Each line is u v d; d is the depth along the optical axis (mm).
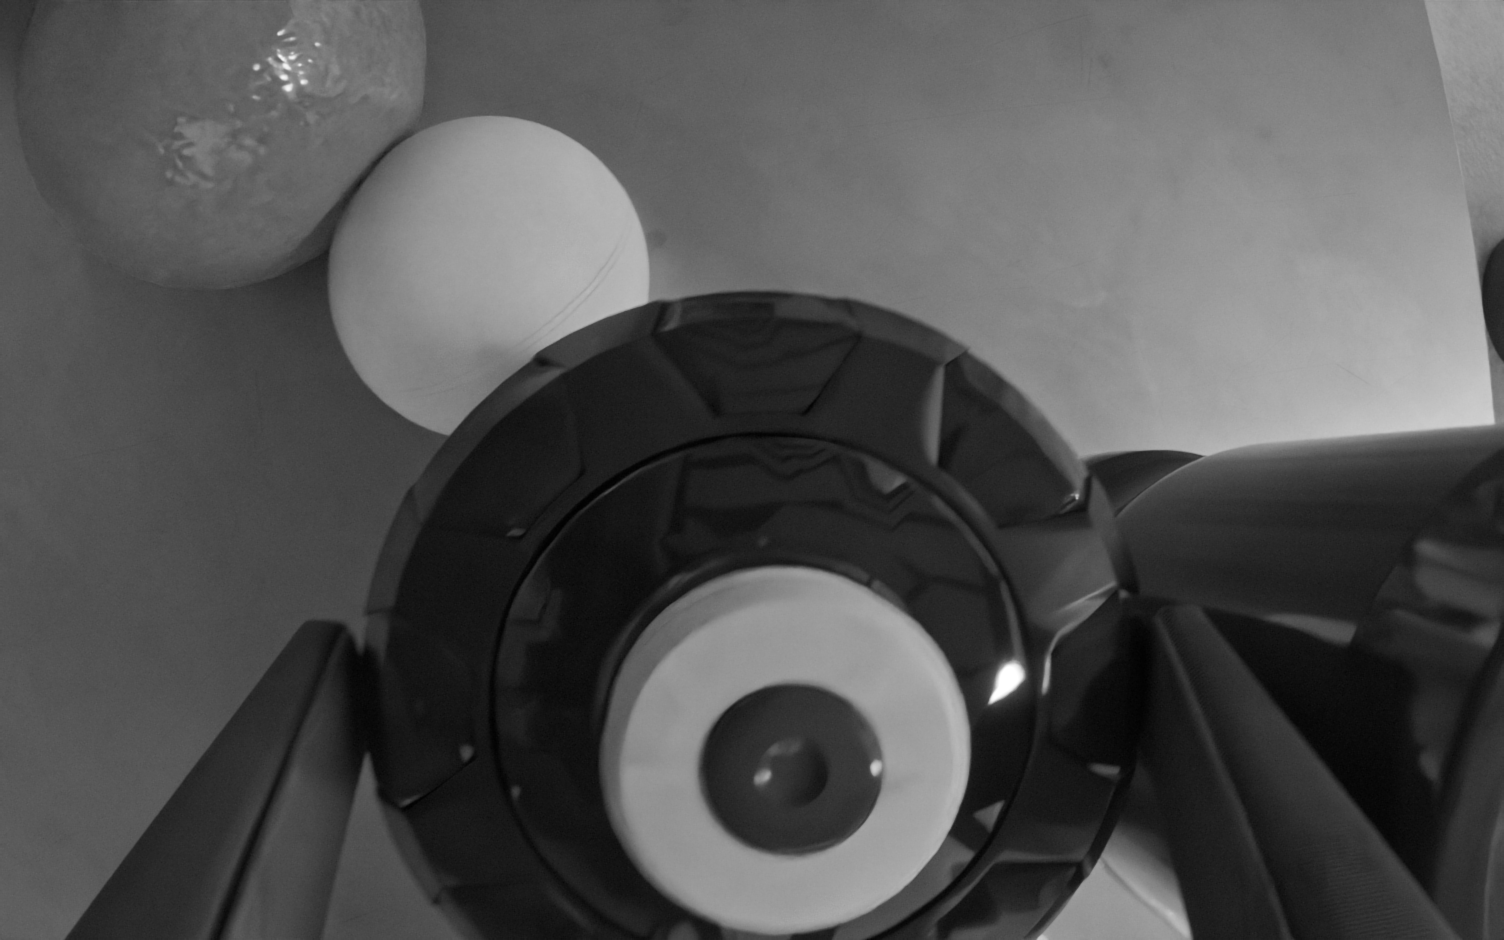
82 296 261
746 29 271
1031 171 274
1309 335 277
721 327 90
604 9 269
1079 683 90
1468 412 279
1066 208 274
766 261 270
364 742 96
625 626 85
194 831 74
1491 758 74
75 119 182
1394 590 87
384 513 265
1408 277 279
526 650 86
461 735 88
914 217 272
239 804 76
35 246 261
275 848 75
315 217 213
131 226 196
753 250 270
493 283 204
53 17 180
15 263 260
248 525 263
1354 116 279
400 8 211
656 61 269
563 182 212
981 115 273
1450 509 87
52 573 260
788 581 71
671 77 270
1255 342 276
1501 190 1204
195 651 261
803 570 79
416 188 205
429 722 88
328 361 264
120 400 261
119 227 197
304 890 80
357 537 264
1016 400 93
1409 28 281
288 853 77
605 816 85
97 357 261
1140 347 274
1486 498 85
